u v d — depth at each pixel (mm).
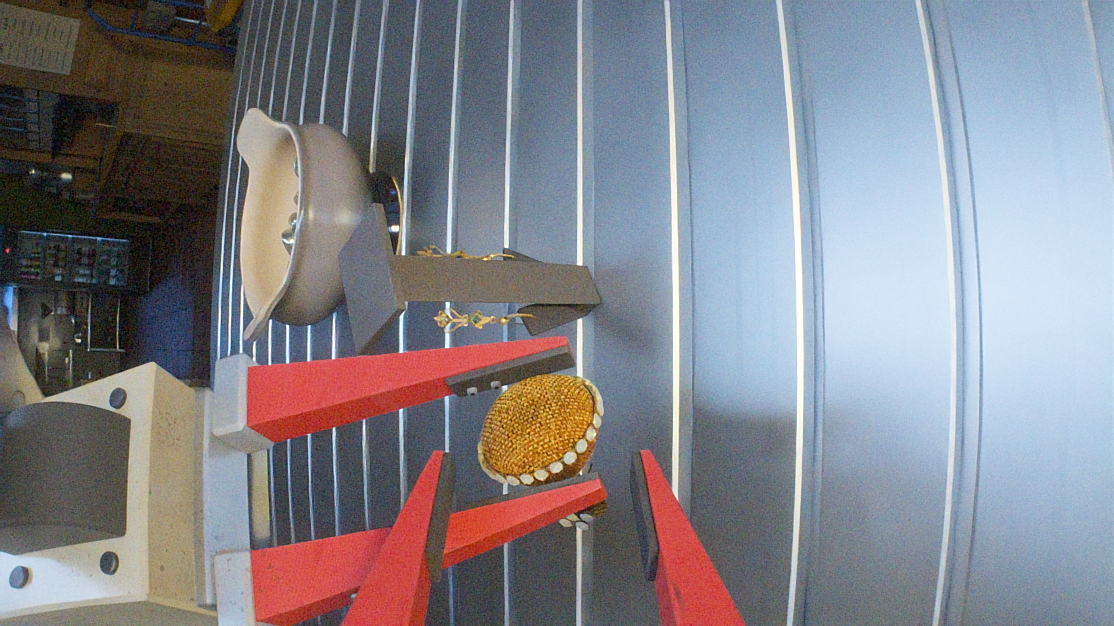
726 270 261
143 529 136
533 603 334
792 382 237
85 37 2690
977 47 187
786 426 237
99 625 154
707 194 269
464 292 267
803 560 234
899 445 205
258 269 478
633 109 302
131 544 134
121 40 2825
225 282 808
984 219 187
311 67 621
